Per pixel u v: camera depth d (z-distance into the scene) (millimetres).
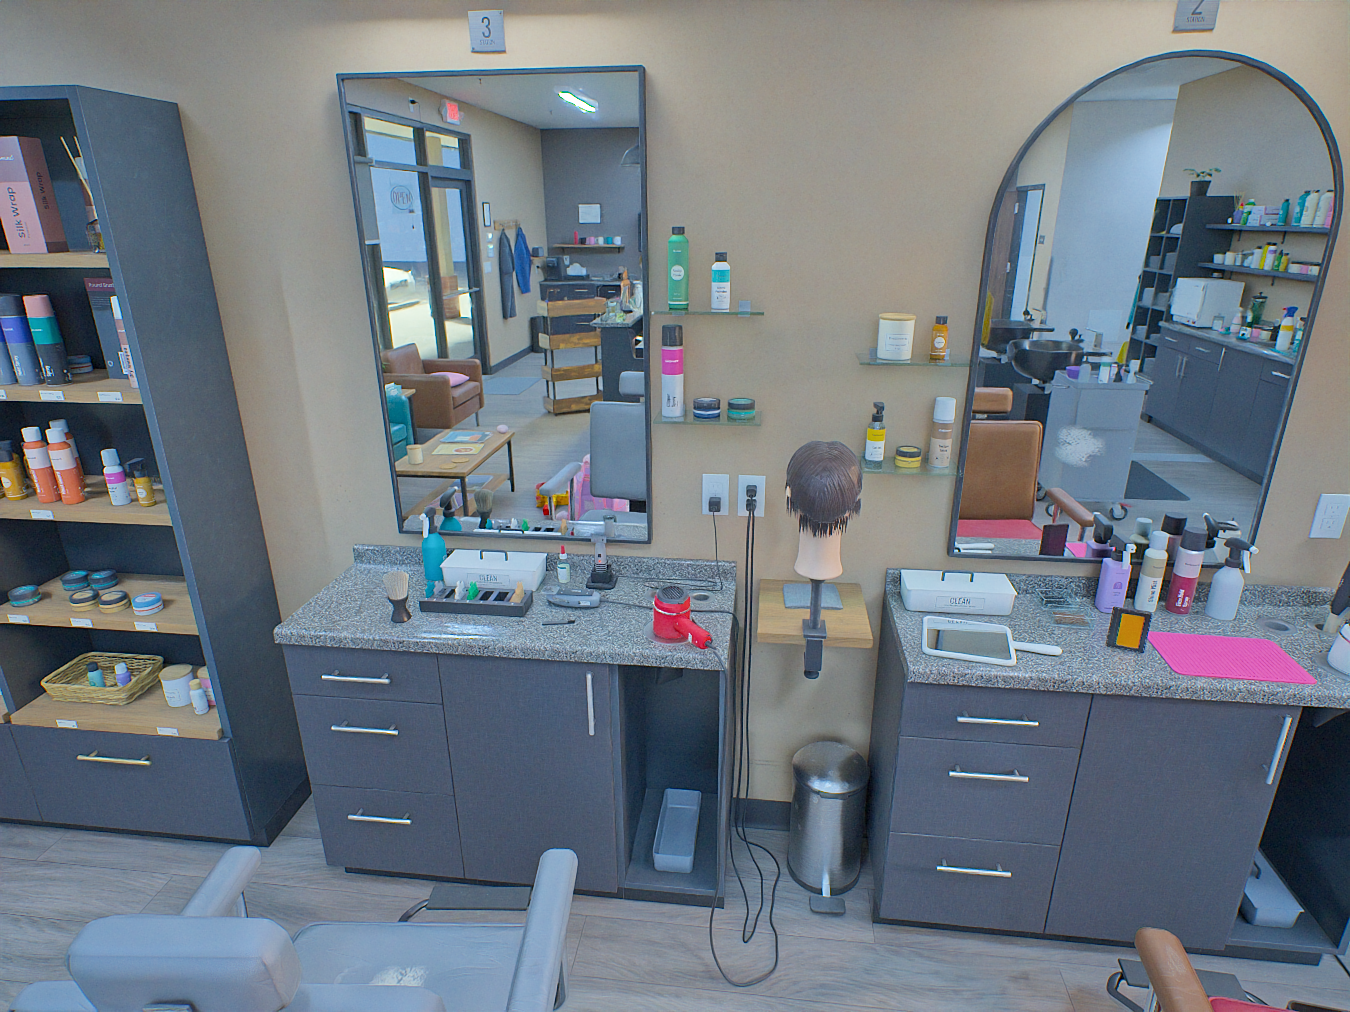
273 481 2247
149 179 1839
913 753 1833
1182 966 1188
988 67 1688
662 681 1947
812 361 1947
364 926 1482
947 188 1778
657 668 1934
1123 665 1741
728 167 1818
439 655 1899
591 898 2200
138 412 2209
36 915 2158
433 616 1971
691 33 1734
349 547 2291
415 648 1877
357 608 2014
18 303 1911
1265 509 1937
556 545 2207
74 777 2298
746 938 2076
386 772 2045
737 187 1831
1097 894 1906
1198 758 1748
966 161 1755
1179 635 1854
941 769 1838
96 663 2305
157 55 1886
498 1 1758
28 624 2294
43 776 2312
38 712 2261
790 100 1756
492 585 2100
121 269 1770
